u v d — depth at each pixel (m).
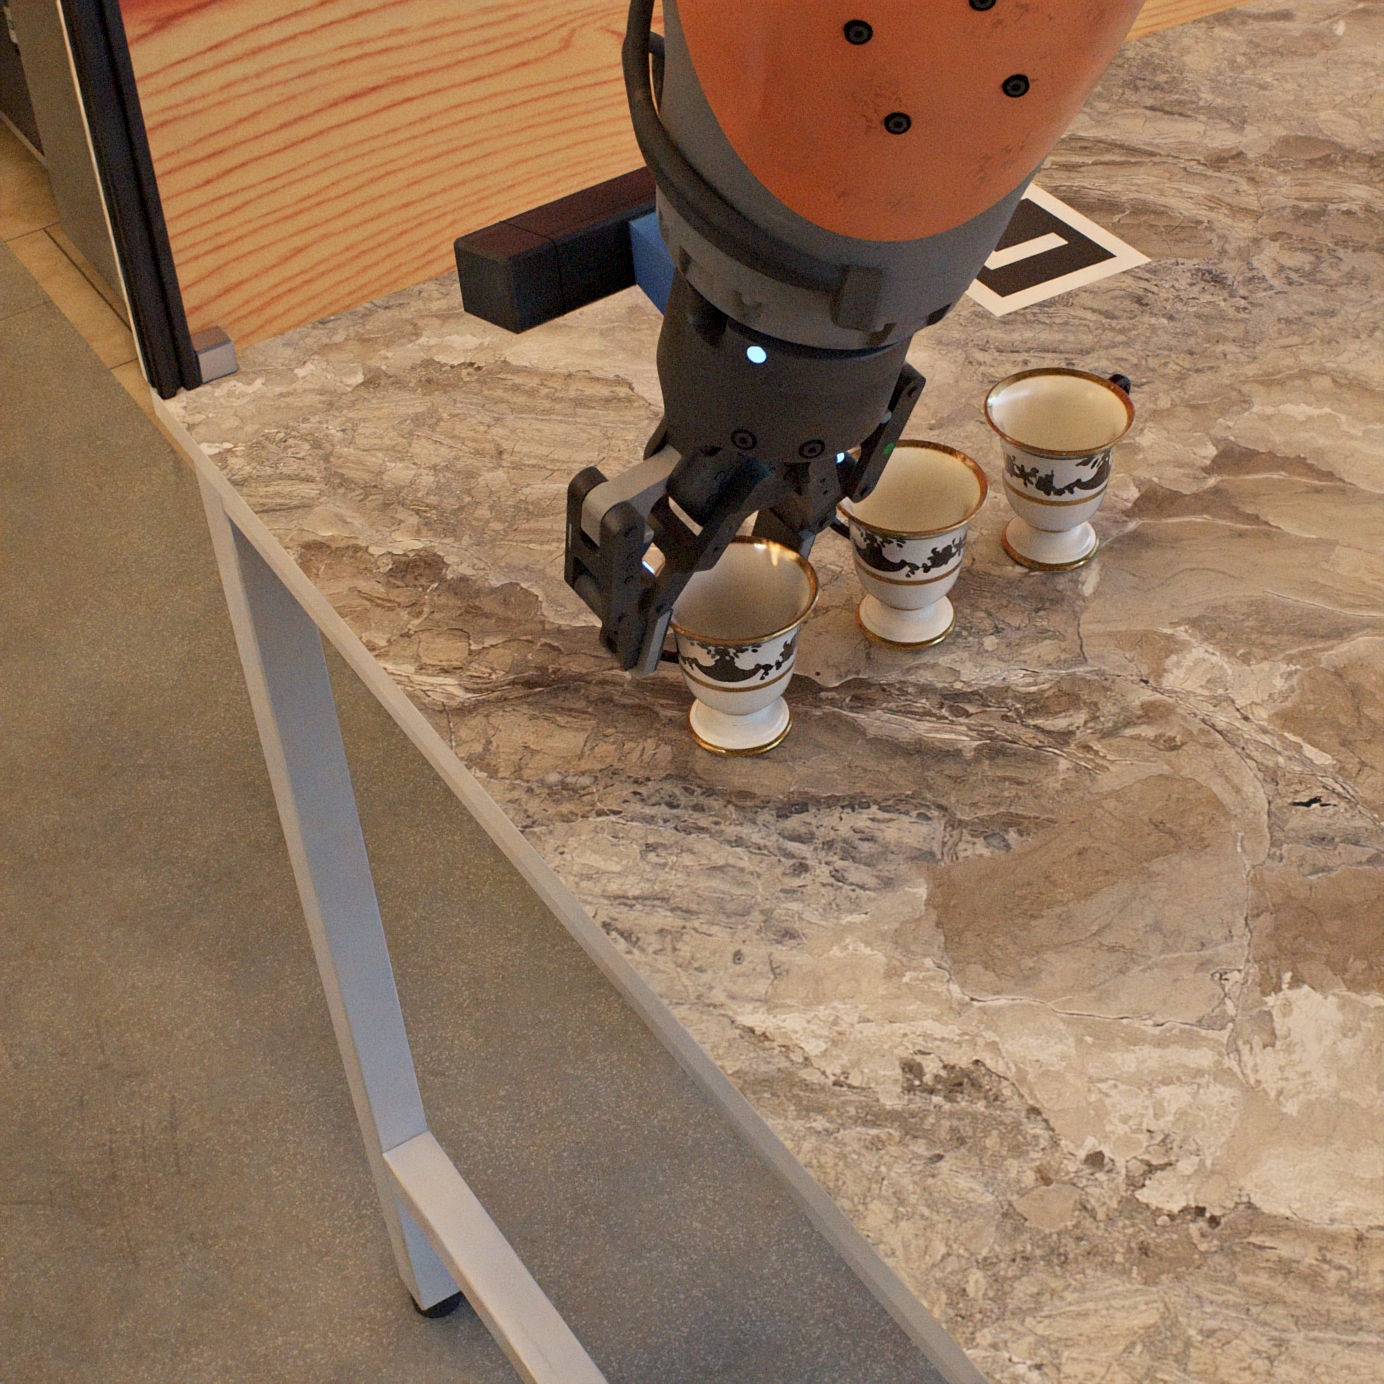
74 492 2.238
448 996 1.686
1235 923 0.680
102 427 2.330
